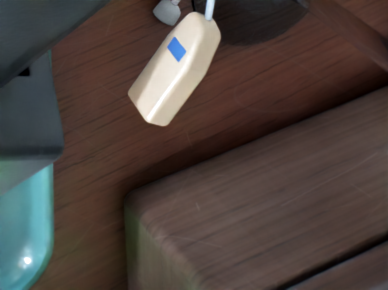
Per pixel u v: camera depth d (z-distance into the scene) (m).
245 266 0.339
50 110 0.129
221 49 0.370
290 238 0.348
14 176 0.132
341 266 0.337
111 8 0.338
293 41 0.386
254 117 0.395
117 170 0.373
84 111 0.353
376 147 0.383
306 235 0.349
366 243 0.346
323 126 0.394
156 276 0.363
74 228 0.375
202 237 0.350
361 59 0.409
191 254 0.344
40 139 0.126
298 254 0.342
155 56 0.336
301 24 0.384
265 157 0.381
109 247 0.388
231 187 0.369
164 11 0.341
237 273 0.337
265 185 0.369
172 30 0.334
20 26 0.103
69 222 0.373
